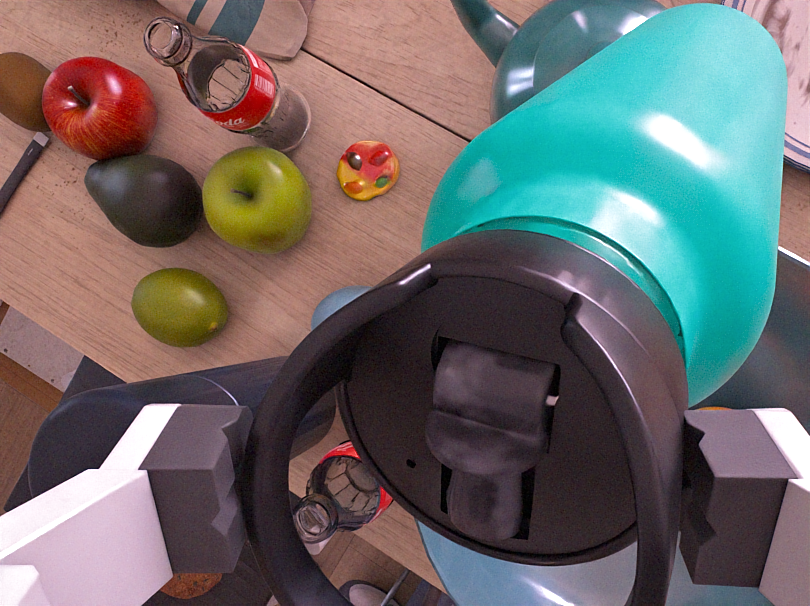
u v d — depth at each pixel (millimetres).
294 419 100
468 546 117
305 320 540
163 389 321
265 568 98
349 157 522
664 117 126
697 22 224
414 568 528
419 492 117
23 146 580
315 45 535
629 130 123
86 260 572
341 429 536
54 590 79
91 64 500
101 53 566
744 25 246
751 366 464
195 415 97
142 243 518
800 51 461
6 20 581
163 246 523
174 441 92
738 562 88
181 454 90
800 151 454
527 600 469
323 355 93
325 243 536
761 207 127
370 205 529
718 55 186
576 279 90
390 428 113
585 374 93
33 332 1391
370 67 528
